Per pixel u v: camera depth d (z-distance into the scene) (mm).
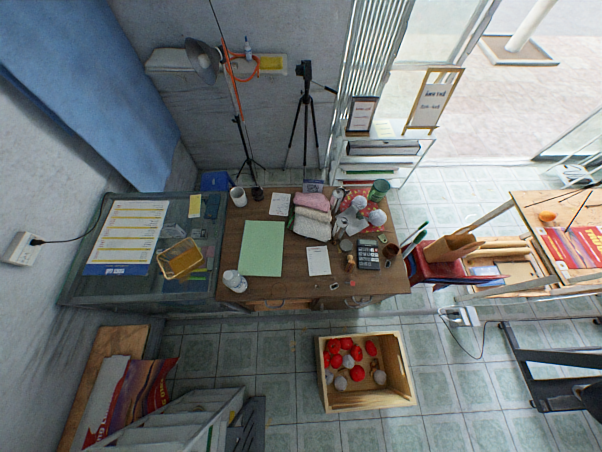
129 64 1278
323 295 960
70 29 938
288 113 1841
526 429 1475
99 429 936
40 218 881
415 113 1597
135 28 1299
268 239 1065
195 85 1606
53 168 934
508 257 1826
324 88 1520
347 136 1724
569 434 1470
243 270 992
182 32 1325
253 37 1362
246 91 1661
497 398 1550
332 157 2197
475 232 2155
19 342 803
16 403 790
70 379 981
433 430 1459
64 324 962
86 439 915
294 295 957
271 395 1520
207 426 865
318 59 1487
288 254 1042
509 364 1647
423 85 1462
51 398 903
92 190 1115
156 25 1291
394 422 1473
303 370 1592
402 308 1809
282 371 1586
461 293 1879
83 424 935
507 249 1791
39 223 877
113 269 986
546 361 1416
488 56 3682
